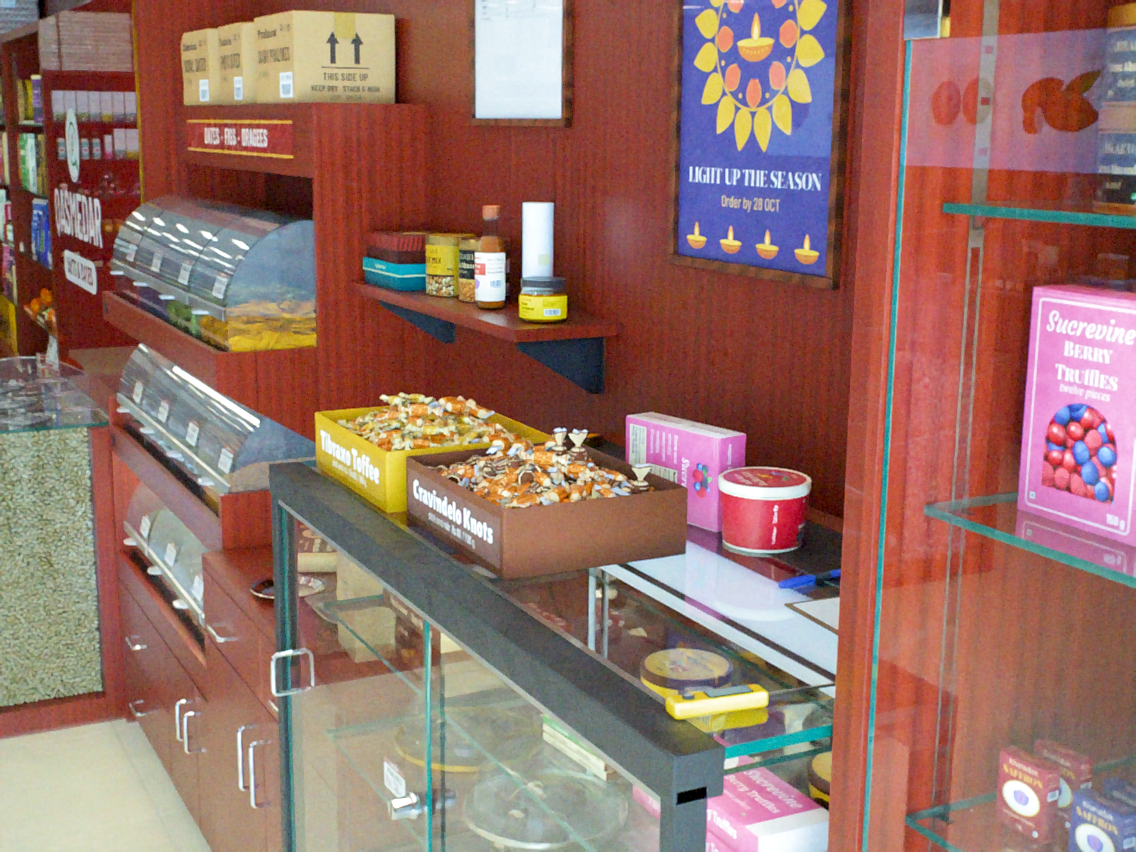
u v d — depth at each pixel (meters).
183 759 3.789
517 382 2.969
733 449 1.904
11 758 4.262
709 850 1.506
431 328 3.216
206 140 3.956
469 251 2.807
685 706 1.303
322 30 3.279
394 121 3.218
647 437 1.998
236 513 3.217
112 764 4.228
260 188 4.400
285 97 3.339
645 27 2.414
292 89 3.289
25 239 6.958
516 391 2.977
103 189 4.806
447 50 3.141
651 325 2.478
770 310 2.168
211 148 3.916
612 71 2.522
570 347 2.609
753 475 1.861
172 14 4.230
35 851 3.721
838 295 2.022
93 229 5.032
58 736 4.417
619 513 1.754
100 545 4.415
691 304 2.360
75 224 5.352
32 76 6.176
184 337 3.374
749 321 2.218
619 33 2.490
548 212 2.629
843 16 1.938
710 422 2.339
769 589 1.845
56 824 3.865
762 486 1.805
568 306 2.742
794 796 1.511
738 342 2.249
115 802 3.993
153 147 4.274
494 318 2.606
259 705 2.847
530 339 2.481
